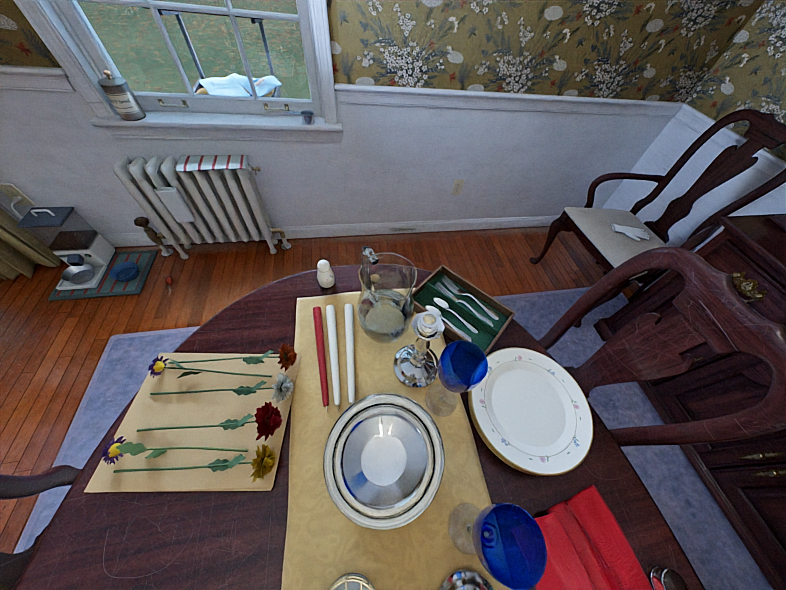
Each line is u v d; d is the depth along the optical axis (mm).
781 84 1301
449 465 559
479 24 1200
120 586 422
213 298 1586
